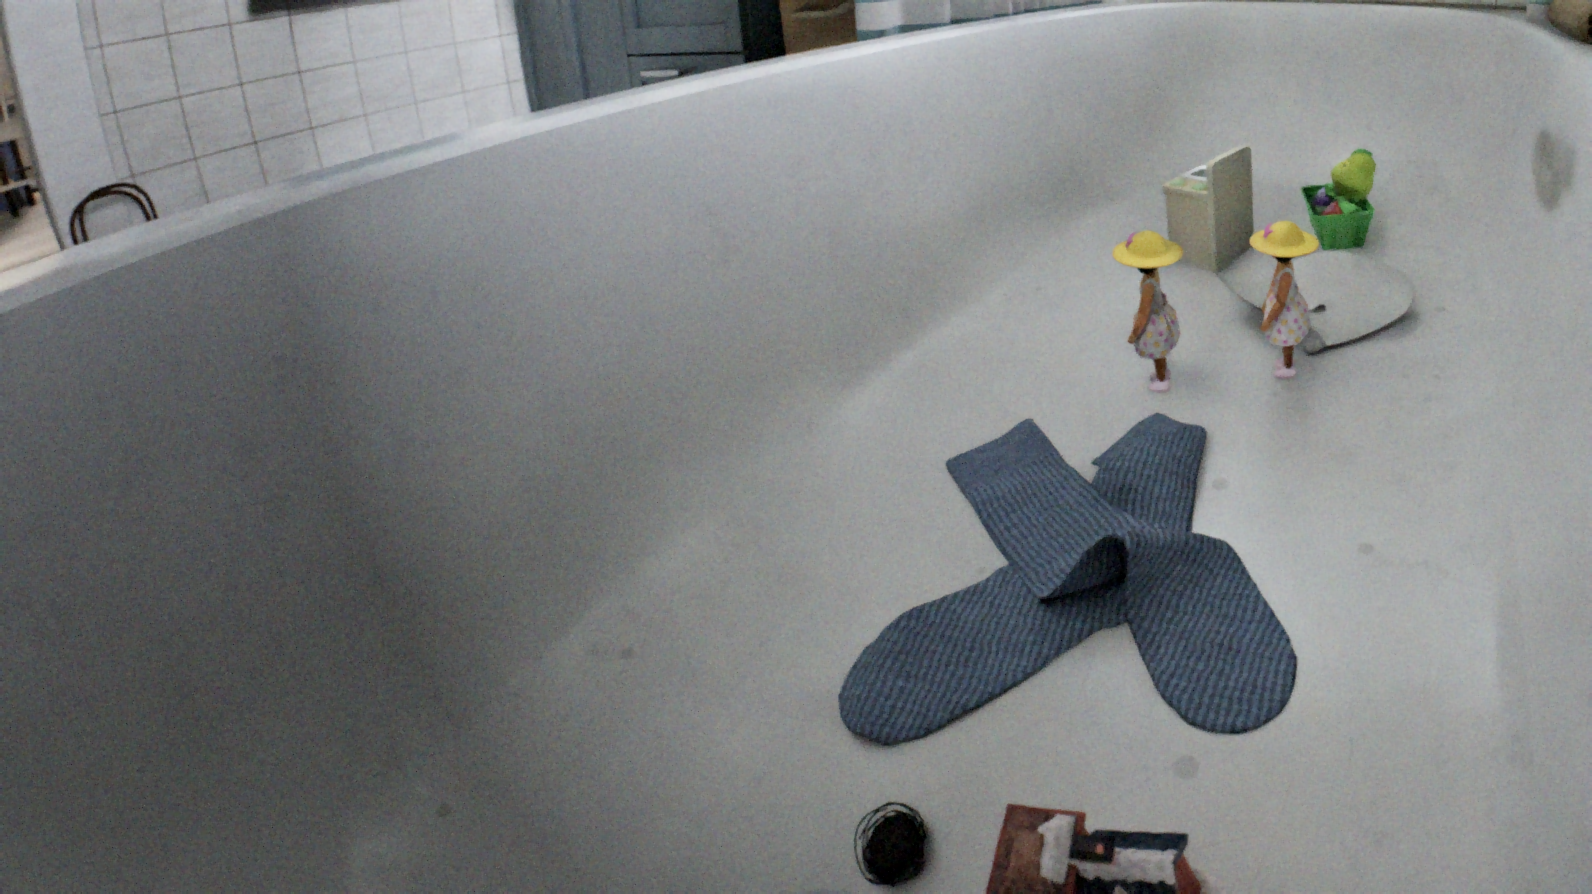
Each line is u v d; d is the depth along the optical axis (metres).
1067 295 0.640
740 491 0.293
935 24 0.711
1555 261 0.487
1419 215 0.900
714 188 0.334
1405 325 0.624
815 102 0.433
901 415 0.418
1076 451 0.420
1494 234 0.728
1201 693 0.251
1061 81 0.828
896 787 0.171
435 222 0.145
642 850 0.094
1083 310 0.615
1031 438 0.415
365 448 0.091
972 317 0.565
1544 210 0.557
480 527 0.135
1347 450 0.448
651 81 0.751
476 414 0.151
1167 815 0.191
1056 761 0.205
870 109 0.497
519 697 0.112
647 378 0.261
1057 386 0.491
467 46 0.660
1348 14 1.066
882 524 0.317
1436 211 0.907
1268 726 0.240
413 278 0.131
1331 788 0.210
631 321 0.259
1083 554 0.281
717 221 0.335
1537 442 0.395
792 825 0.136
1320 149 1.049
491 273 0.174
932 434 0.408
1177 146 1.031
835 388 0.406
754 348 0.349
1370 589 0.327
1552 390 0.407
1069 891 0.111
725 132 0.345
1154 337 0.476
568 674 0.139
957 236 0.602
